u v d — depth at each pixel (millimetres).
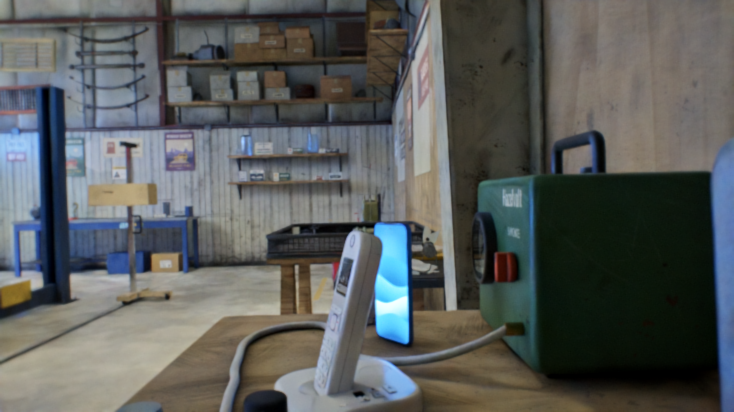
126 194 5632
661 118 932
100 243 8763
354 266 519
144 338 4335
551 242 584
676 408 518
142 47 8852
